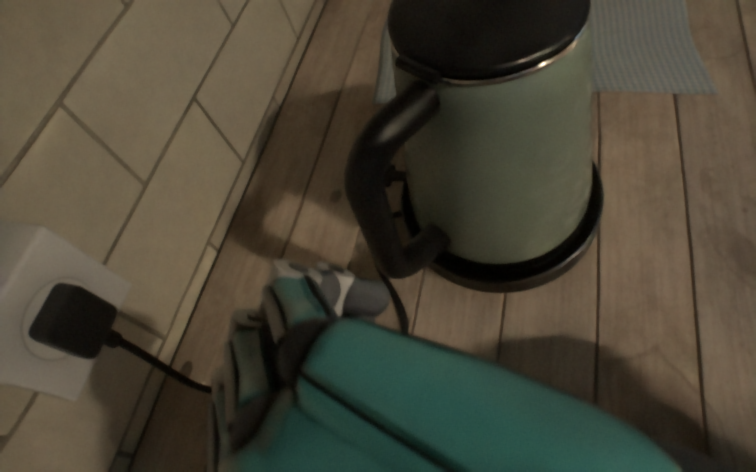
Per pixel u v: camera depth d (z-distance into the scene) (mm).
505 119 272
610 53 522
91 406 367
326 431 54
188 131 452
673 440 325
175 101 434
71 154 339
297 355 59
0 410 305
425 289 428
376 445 50
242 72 525
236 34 510
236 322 89
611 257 404
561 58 255
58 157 329
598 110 490
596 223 399
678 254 392
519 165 301
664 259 392
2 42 291
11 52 295
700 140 442
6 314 258
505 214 338
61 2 322
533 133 283
